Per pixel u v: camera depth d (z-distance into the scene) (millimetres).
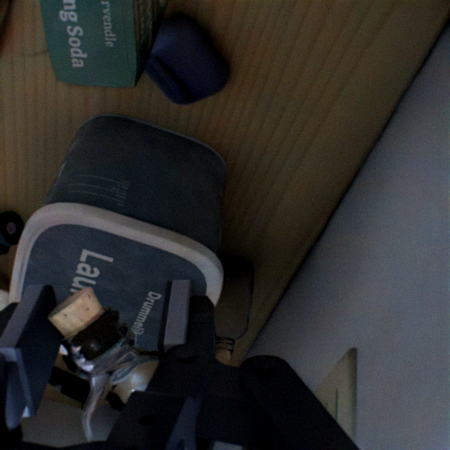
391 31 443
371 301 450
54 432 915
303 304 610
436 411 323
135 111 522
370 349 429
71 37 332
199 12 450
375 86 479
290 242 617
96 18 322
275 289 673
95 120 520
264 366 156
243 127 522
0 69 504
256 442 160
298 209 584
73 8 319
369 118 501
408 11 430
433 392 332
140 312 522
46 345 195
